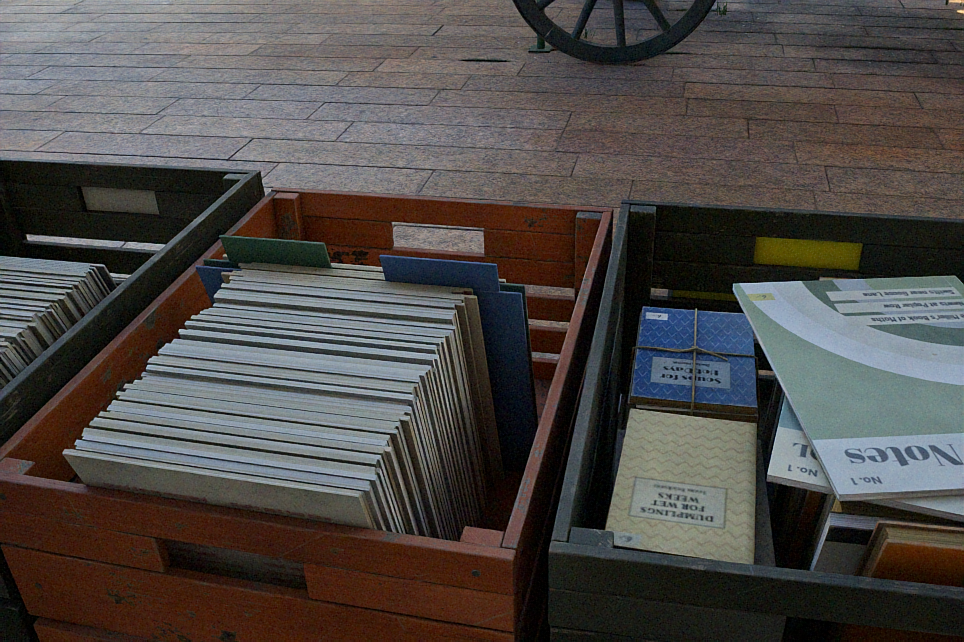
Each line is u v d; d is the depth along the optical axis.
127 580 0.739
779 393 1.037
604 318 0.869
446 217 1.154
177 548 0.760
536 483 0.698
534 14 4.061
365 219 1.182
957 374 0.708
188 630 0.754
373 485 0.645
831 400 0.686
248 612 0.723
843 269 1.085
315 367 0.760
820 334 0.764
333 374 0.755
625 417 1.006
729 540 0.659
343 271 0.904
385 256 0.859
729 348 0.875
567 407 0.841
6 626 0.828
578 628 0.647
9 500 0.724
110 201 1.280
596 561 0.611
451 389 0.840
